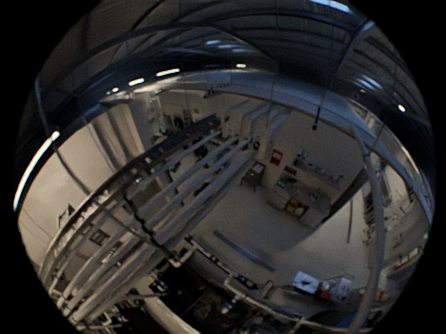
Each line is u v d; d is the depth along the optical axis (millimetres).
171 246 689
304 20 1285
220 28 2818
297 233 2978
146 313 1366
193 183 831
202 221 3330
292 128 2446
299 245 2744
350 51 1231
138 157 945
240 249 2815
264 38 3614
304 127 2252
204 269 2479
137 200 2152
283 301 1567
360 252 2098
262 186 4105
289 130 2520
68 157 916
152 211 2925
